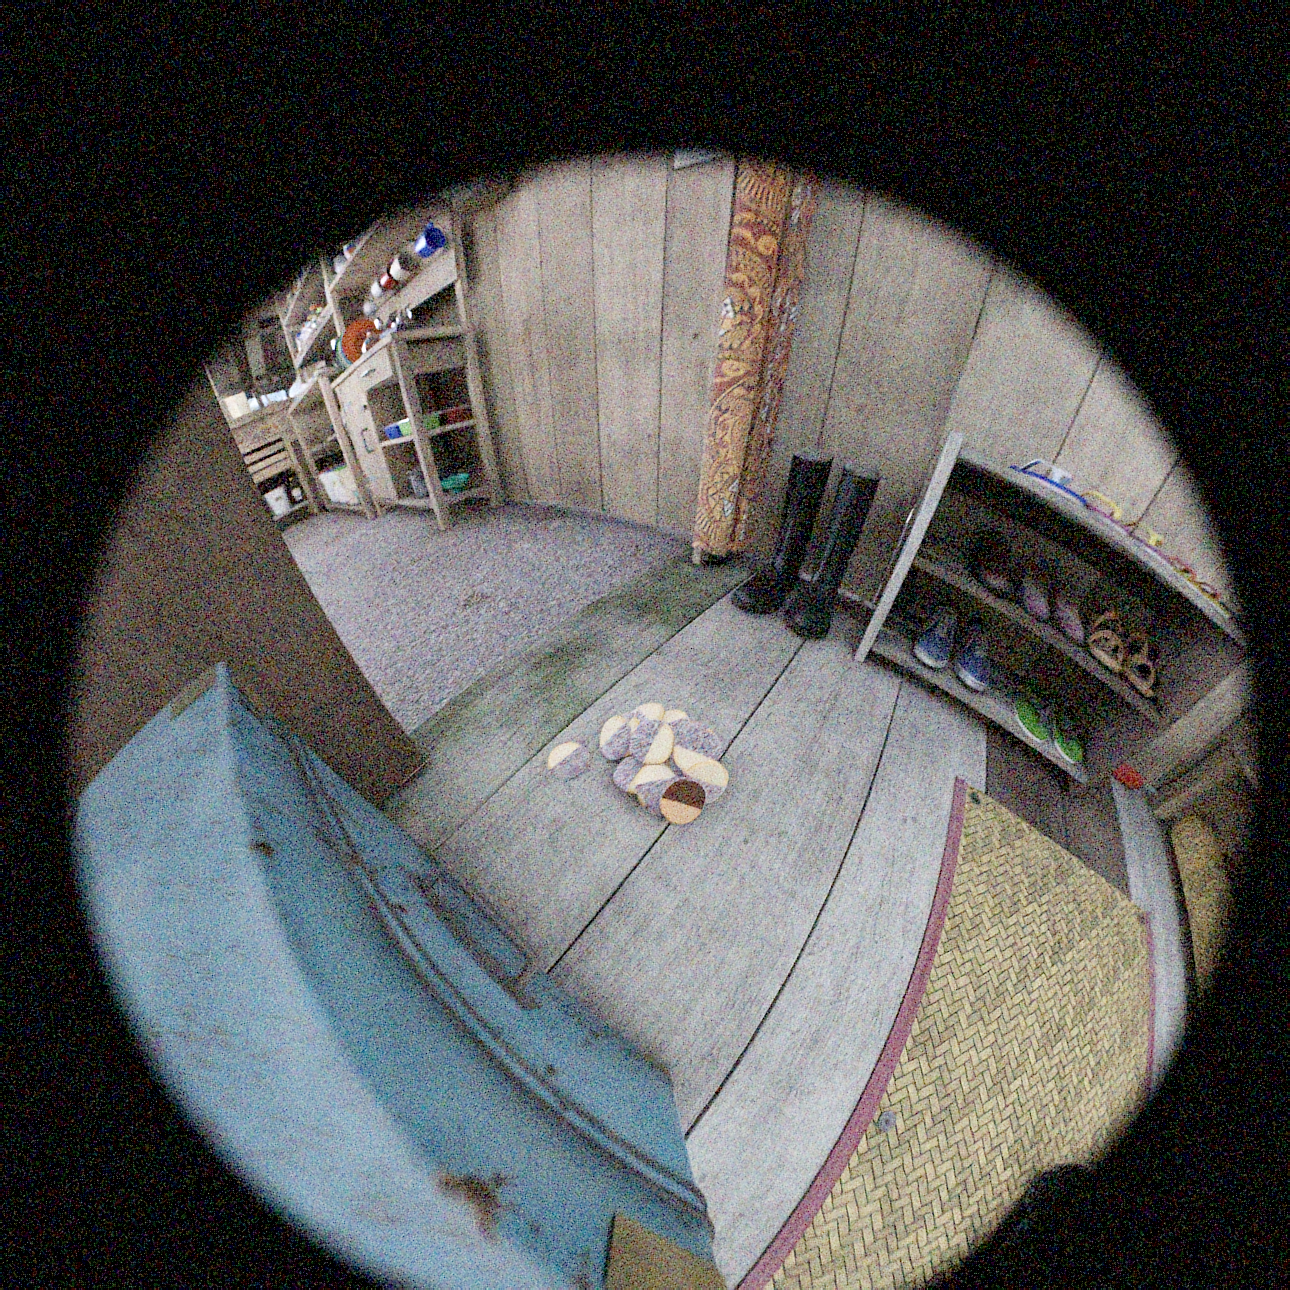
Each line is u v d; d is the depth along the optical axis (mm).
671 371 729
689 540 1140
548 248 513
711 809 535
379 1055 67
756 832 514
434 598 908
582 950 410
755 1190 235
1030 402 338
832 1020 355
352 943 105
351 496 1645
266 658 258
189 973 54
